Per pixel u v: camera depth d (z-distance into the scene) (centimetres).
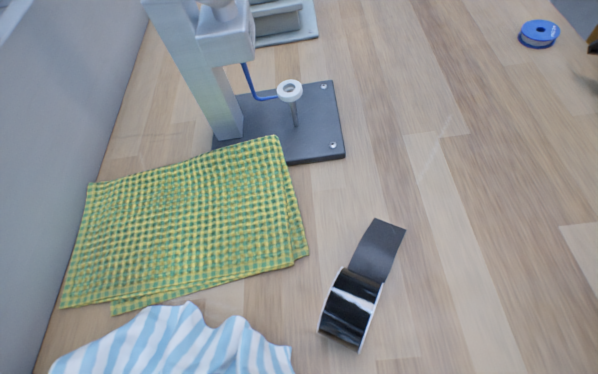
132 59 56.3
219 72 35.7
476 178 36.0
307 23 55.0
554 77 42.2
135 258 35.5
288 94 37.9
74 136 40.8
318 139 40.6
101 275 35.1
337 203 36.8
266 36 54.6
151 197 39.6
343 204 36.6
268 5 49.6
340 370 28.1
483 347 27.5
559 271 29.9
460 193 35.4
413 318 29.5
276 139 38.9
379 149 40.0
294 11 51.4
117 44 52.5
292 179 39.4
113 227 38.1
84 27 45.2
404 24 52.4
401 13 54.1
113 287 34.0
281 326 30.7
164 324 31.3
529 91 41.5
